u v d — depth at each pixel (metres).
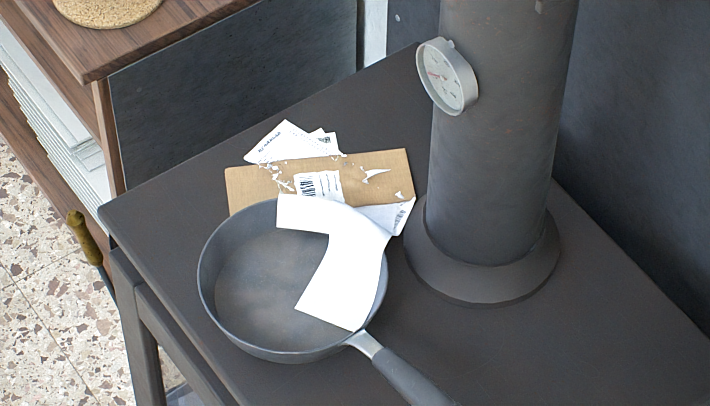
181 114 2.245
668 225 1.917
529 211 1.708
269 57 2.275
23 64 2.675
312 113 1.950
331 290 1.794
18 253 2.808
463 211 1.699
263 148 1.917
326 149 1.915
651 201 1.924
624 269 1.819
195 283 1.805
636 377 1.737
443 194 1.704
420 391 1.634
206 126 2.296
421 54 1.577
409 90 1.972
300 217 1.823
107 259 2.606
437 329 1.771
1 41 2.706
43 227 2.841
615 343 1.762
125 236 1.842
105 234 2.635
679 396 1.723
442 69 1.558
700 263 1.897
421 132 1.934
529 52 1.502
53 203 2.672
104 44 2.122
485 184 1.653
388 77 1.984
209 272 1.786
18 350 2.693
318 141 1.922
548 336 1.766
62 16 2.151
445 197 1.704
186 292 1.798
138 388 2.094
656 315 1.783
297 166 1.893
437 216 1.743
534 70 1.524
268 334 1.760
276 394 1.722
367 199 1.869
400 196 1.871
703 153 1.787
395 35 2.293
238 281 1.801
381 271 1.776
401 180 1.887
